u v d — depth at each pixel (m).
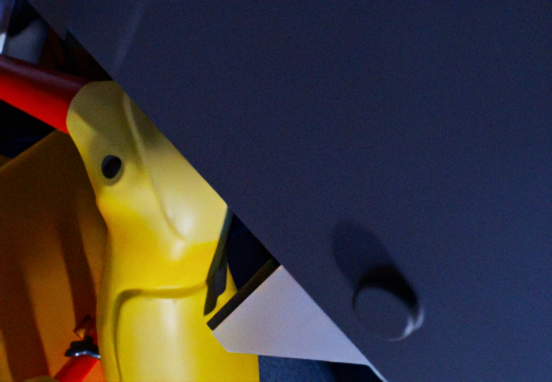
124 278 0.098
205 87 0.055
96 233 0.147
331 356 0.087
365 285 0.052
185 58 0.055
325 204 0.053
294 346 0.092
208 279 0.105
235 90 0.053
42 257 0.134
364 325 0.053
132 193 0.088
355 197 0.051
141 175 0.087
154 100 0.060
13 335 0.123
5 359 0.120
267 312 0.092
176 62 0.056
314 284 0.057
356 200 0.051
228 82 0.054
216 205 0.092
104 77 1.185
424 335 0.052
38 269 0.132
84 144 0.092
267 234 0.058
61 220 0.141
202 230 0.093
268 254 3.445
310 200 0.054
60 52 1.221
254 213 0.058
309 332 0.088
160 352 0.105
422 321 0.052
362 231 0.052
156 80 0.059
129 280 0.098
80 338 0.134
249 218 0.059
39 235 0.135
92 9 0.060
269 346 0.096
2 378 0.118
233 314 0.099
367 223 0.051
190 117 0.058
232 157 0.057
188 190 0.088
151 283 0.098
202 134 0.058
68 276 0.137
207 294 0.106
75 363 0.122
